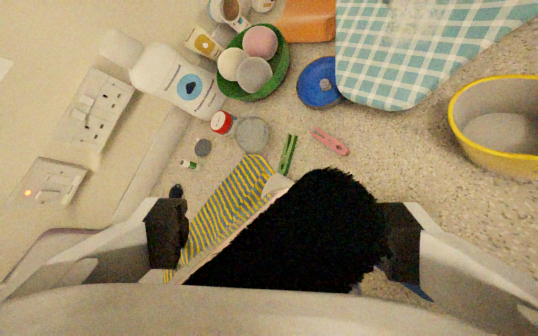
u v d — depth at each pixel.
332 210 0.083
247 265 0.086
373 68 0.365
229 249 0.087
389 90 0.341
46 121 0.511
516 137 0.322
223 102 0.651
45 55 0.485
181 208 0.100
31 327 0.052
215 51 0.639
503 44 0.369
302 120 0.503
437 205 0.339
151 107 0.640
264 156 0.522
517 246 0.302
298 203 0.083
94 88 0.520
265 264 0.082
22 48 0.464
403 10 0.371
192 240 0.542
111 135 0.596
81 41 0.515
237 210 0.508
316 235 0.082
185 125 0.697
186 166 0.583
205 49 0.629
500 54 0.366
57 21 0.484
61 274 0.069
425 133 0.378
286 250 0.082
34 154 0.512
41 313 0.054
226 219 0.509
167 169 0.679
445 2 0.342
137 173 0.646
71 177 0.541
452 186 0.338
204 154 0.608
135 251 0.087
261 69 0.509
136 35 0.578
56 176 0.522
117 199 0.642
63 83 0.513
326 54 0.530
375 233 0.084
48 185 0.518
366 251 0.079
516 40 0.364
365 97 0.356
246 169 0.532
